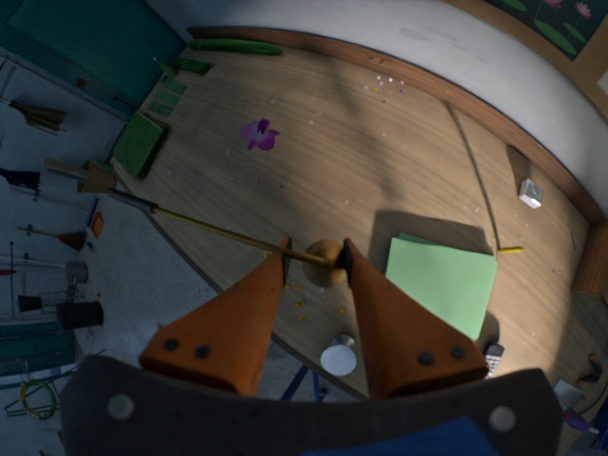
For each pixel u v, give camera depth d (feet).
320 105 1.673
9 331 3.394
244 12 1.548
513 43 0.577
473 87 1.102
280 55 1.855
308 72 1.743
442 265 1.273
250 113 1.840
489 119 1.195
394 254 1.364
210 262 1.772
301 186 1.637
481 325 1.191
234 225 1.747
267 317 0.264
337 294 1.489
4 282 3.395
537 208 1.134
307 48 1.728
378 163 1.509
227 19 1.744
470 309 1.184
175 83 2.243
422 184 1.414
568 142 0.737
